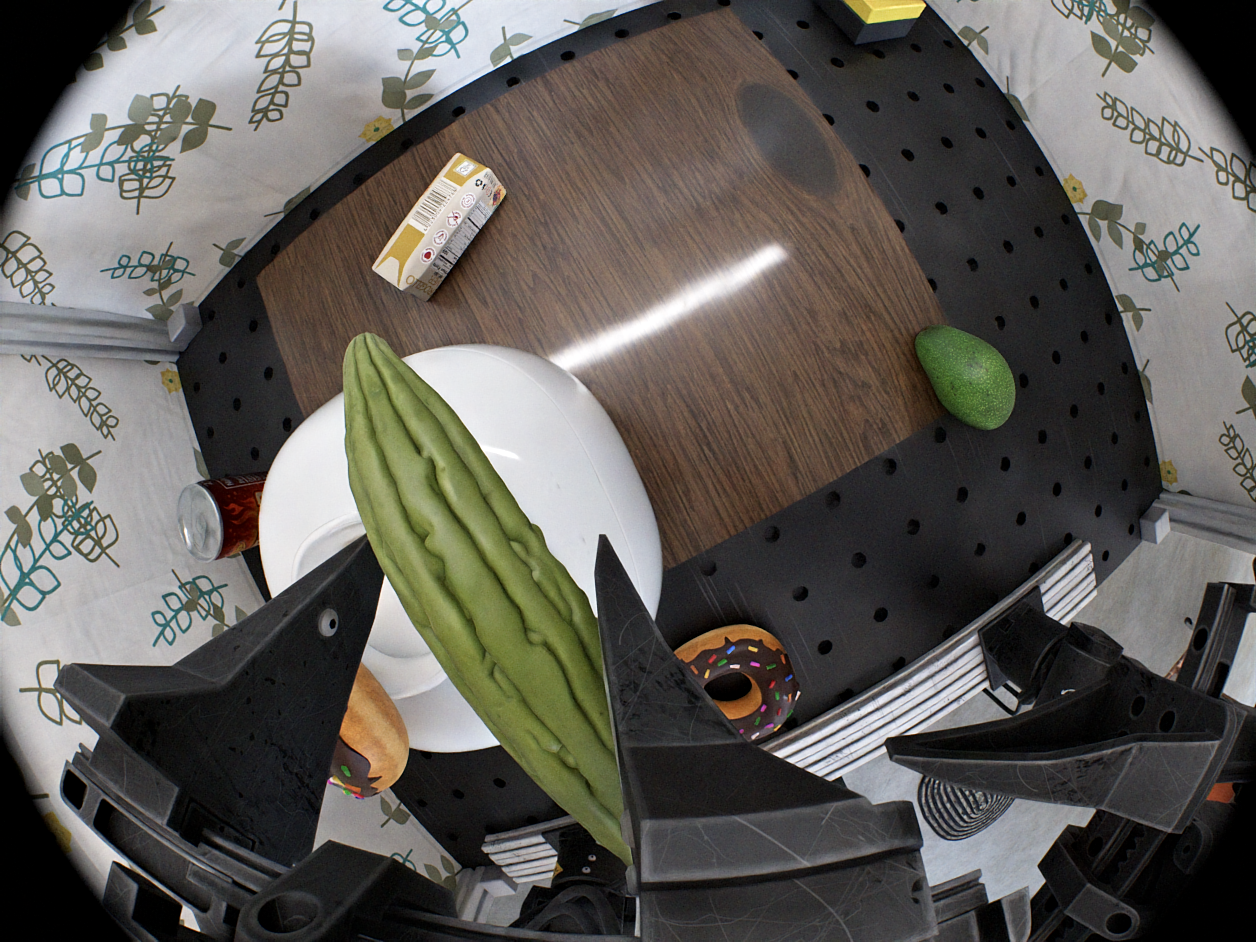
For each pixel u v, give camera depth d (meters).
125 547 0.234
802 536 0.343
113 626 0.196
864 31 0.275
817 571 0.345
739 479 0.340
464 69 0.295
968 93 0.295
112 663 0.182
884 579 0.344
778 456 0.337
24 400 0.151
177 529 0.297
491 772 0.375
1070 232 0.304
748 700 0.335
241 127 0.208
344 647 0.093
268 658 0.069
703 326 0.330
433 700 0.189
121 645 0.196
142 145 0.149
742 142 0.313
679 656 0.329
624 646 0.076
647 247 0.325
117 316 0.250
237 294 0.339
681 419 0.337
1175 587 1.093
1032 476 0.331
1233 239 0.132
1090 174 0.256
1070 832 0.078
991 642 0.320
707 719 0.062
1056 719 0.087
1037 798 0.064
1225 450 0.217
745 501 0.341
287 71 0.193
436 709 0.190
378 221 0.328
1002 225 0.309
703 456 0.339
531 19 0.271
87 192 0.134
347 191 0.327
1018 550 0.338
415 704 0.190
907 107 0.302
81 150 0.104
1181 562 1.082
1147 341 0.285
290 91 0.211
